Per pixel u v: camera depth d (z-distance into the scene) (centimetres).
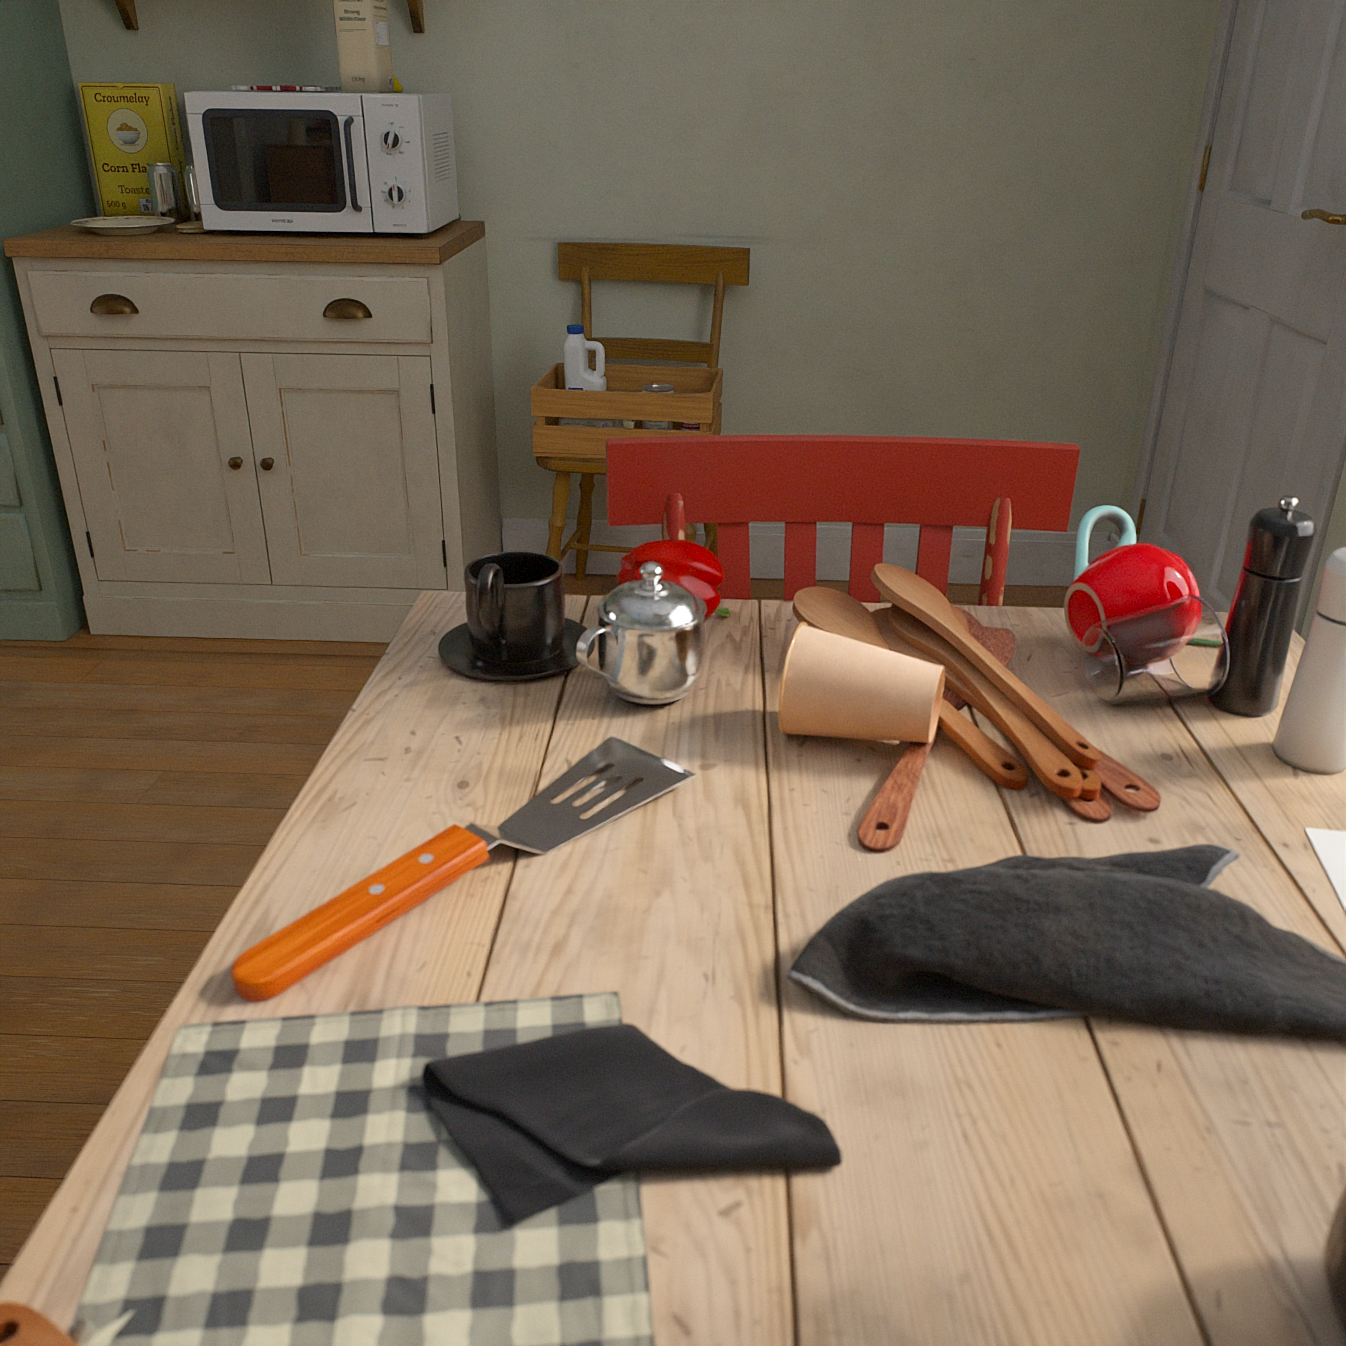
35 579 282.7
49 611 286.1
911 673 90.6
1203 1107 62.1
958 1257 54.1
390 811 86.2
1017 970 67.4
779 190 290.1
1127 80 276.9
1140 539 304.3
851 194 289.8
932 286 298.1
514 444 319.6
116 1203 56.0
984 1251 54.4
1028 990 67.4
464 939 73.6
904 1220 55.8
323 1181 57.3
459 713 99.5
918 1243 54.7
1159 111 279.4
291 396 268.0
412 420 268.2
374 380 264.7
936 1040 66.3
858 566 125.7
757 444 120.8
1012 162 285.3
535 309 304.4
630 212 293.6
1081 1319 51.4
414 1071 63.6
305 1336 50.2
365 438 271.4
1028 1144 59.9
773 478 122.4
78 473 276.8
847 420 313.2
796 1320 51.3
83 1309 51.2
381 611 287.1
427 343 260.0
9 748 243.8
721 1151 57.6
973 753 92.2
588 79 281.5
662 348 299.3
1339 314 208.6
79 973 183.4
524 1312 51.3
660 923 75.2
